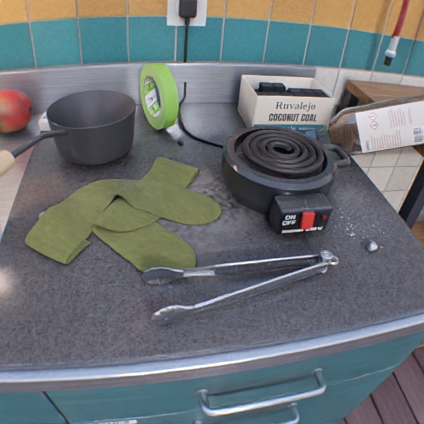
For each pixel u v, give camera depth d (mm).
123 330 357
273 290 413
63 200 504
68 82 707
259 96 644
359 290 420
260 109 661
